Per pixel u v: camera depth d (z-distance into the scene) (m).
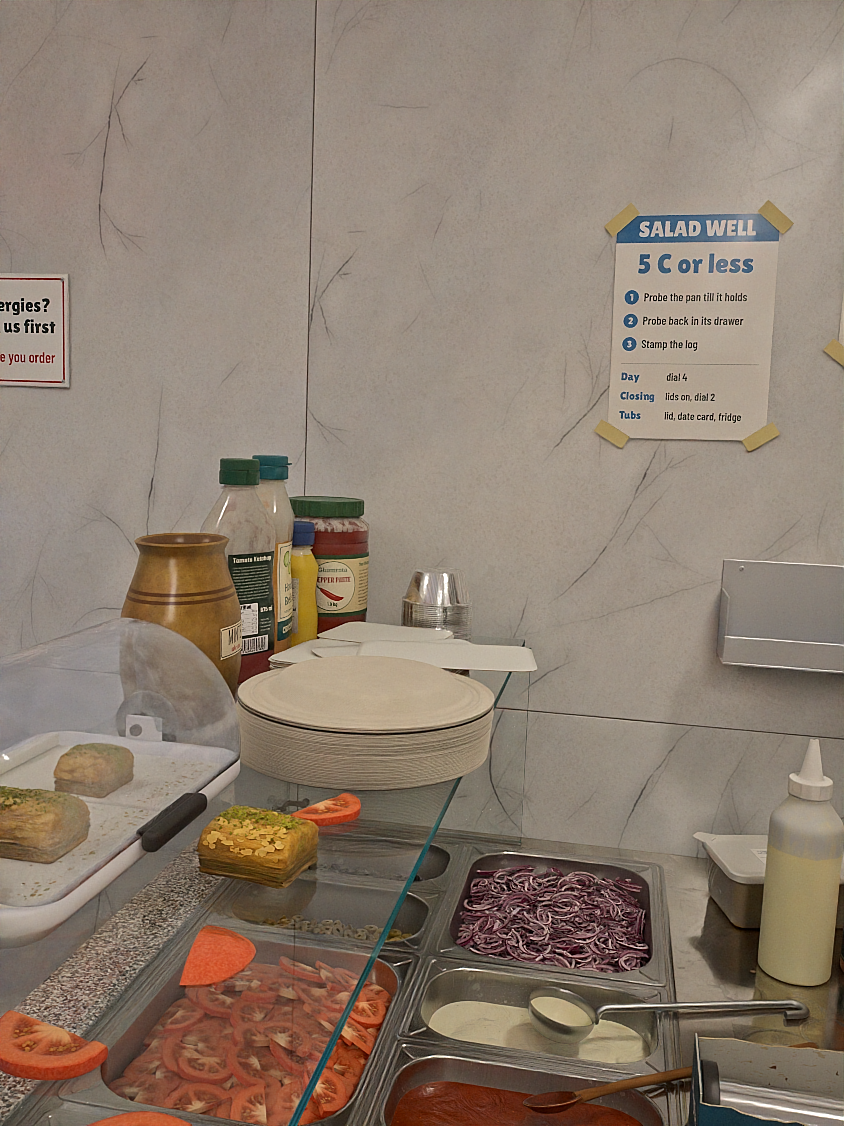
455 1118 0.917
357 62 1.421
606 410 1.411
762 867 1.252
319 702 0.844
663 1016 1.045
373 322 1.461
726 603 1.332
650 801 1.465
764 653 1.323
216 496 1.541
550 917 1.280
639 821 1.472
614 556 1.433
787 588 1.389
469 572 1.477
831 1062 0.862
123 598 1.592
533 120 1.384
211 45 1.460
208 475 1.540
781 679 1.408
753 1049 0.872
